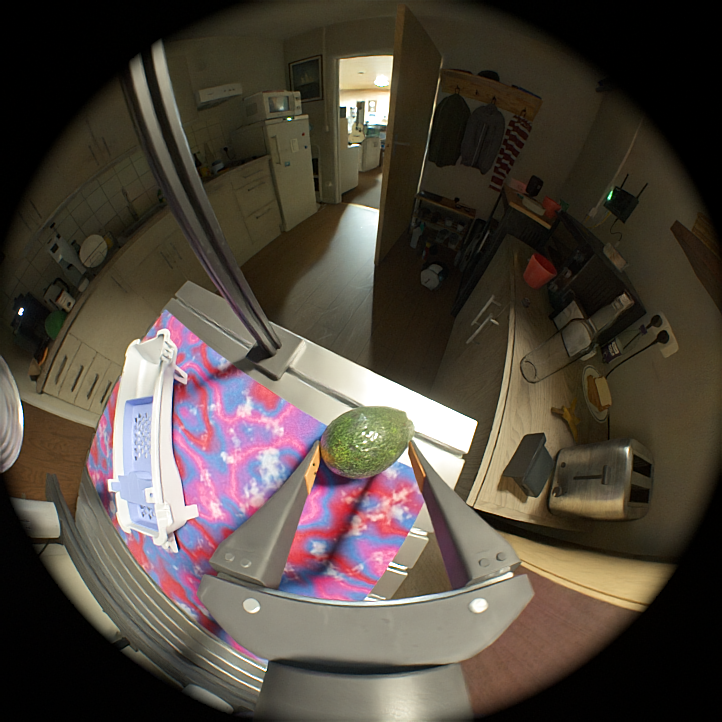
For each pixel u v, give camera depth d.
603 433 0.312
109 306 0.613
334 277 1.582
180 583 0.097
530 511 0.256
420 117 0.776
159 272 0.892
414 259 1.729
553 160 0.671
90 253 0.361
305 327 1.366
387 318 1.417
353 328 1.372
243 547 0.057
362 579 0.143
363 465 0.147
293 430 0.217
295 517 0.094
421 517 0.180
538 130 0.534
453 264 1.741
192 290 0.316
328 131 1.344
